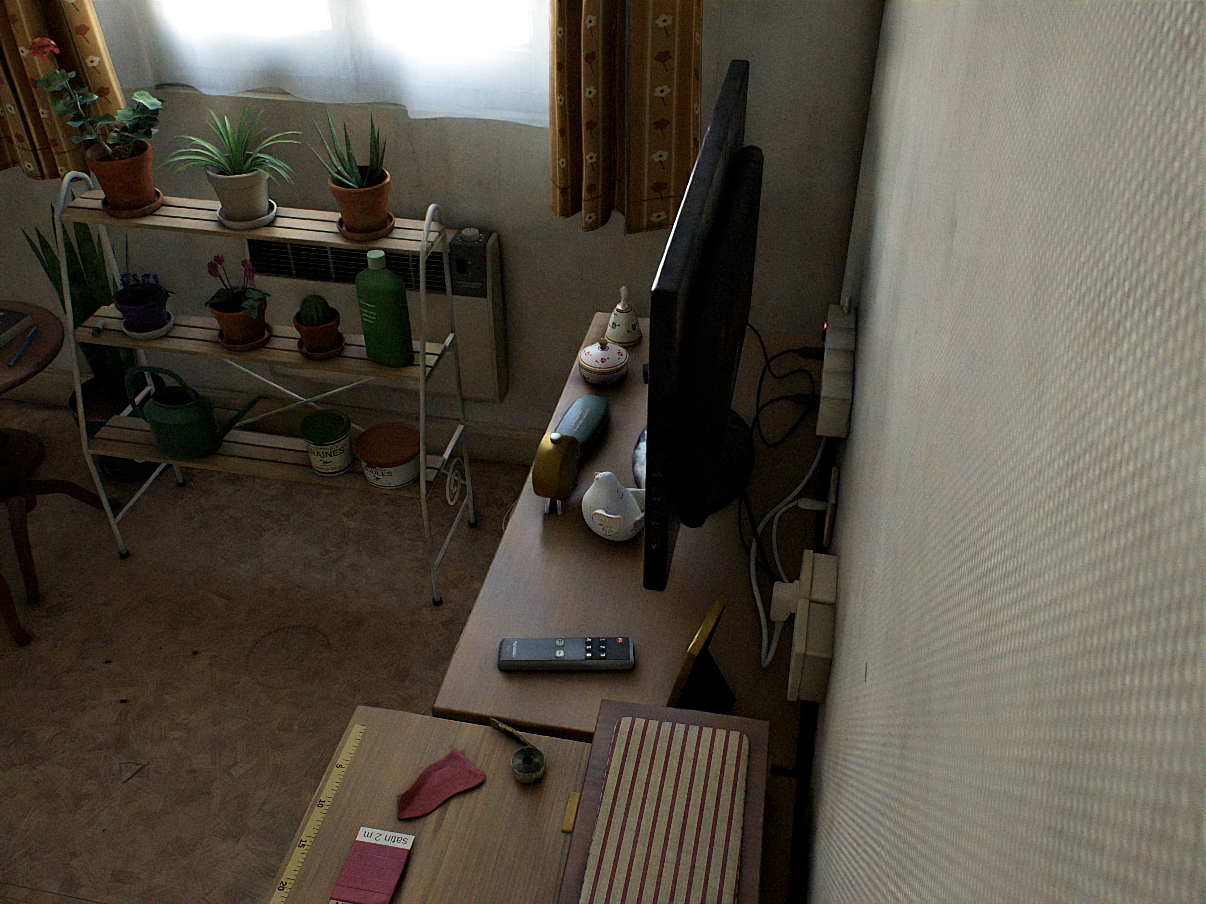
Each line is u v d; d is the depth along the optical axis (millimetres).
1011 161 446
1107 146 298
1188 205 227
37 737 2182
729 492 1639
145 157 2154
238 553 2600
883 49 1807
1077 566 276
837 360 1468
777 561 1509
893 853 534
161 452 2376
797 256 2368
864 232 1664
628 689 1358
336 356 2252
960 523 460
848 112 2159
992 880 324
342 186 2117
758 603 1464
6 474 2431
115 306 2429
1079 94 339
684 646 1414
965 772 384
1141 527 231
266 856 1977
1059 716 275
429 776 1233
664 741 1119
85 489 2637
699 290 1354
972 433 458
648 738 1122
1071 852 251
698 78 1969
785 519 1608
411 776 1235
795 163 2243
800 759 1591
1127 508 242
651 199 2119
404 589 2507
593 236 2436
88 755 2148
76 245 2739
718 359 1281
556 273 2513
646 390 1868
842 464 1457
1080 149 329
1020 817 301
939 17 855
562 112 2063
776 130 2210
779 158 2244
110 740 2176
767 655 1352
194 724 2207
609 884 995
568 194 2177
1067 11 373
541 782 1229
